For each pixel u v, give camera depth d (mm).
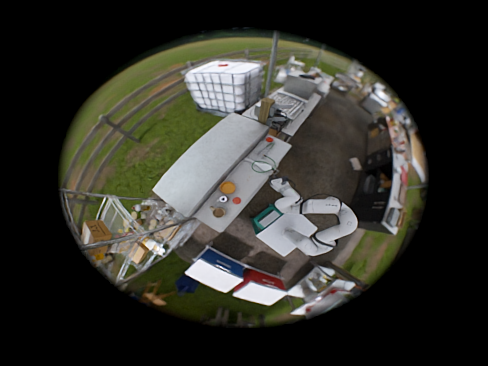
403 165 1009
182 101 2501
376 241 1446
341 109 2452
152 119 2332
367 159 1787
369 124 2232
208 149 918
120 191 1838
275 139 1071
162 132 2197
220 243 1613
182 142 2099
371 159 1653
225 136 950
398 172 937
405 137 2394
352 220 369
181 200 811
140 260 648
